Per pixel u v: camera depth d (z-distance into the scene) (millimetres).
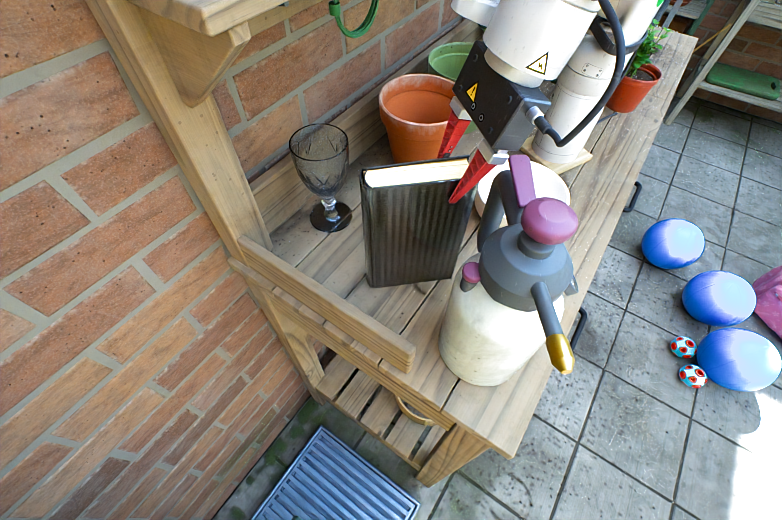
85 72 346
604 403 1341
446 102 686
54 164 362
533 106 316
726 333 1314
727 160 2128
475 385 494
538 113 311
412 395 569
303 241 626
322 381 1152
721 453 1256
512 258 329
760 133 2280
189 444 811
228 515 1129
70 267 420
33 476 514
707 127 2304
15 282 382
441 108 700
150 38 322
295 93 581
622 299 1590
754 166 2102
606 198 698
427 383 495
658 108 870
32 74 318
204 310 642
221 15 244
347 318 479
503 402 482
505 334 367
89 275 443
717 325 1438
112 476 650
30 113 327
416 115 725
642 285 1632
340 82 655
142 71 334
